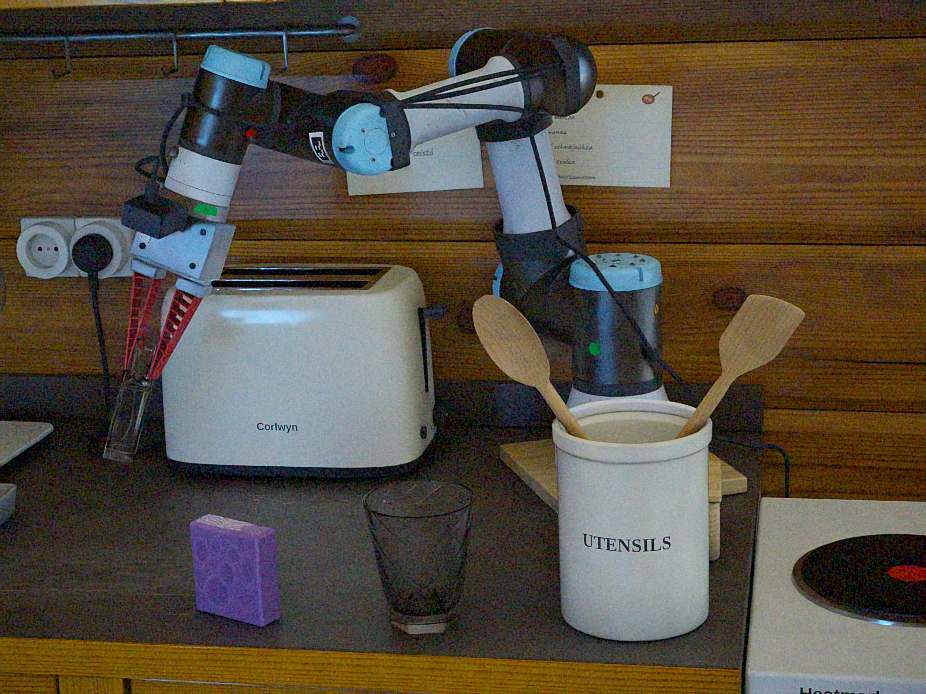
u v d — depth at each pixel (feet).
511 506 5.638
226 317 5.860
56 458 6.312
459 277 6.394
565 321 5.750
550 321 5.845
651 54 6.082
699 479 4.569
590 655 4.535
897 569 5.026
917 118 5.950
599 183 6.198
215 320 5.870
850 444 6.279
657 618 4.582
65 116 6.531
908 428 6.233
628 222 6.232
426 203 6.352
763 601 4.895
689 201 6.169
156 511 5.726
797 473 6.344
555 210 5.899
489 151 5.867
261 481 5.975
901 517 5.484
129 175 6.542
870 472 6.292
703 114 6.083
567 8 6.079
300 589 5.039
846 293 6.141
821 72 5.972
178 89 6.421
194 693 4.750
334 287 6.005
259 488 5.906
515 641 4.637
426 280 6.421
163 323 5.969
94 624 4.857
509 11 6.120
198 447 5.994
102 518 5.683
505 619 4.777
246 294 5.856
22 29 6.477
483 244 6.372
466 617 4.800
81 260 6.419
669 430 4.803
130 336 5.542
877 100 5.960
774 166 6.082
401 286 5.908
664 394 5.765
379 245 6.445
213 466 5.995
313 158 5.367
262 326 5.840
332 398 5.851
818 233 6.128
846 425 6.274
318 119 5.251
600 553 4.562
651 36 6.069
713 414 6.293
